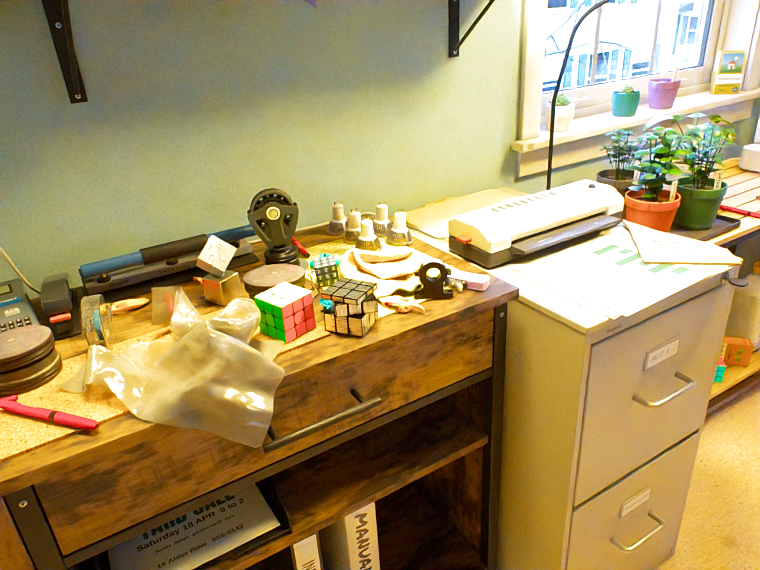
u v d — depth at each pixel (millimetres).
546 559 1062
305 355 757
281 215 948
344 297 768
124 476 675
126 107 957
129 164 989
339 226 1143
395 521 1289
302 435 739
